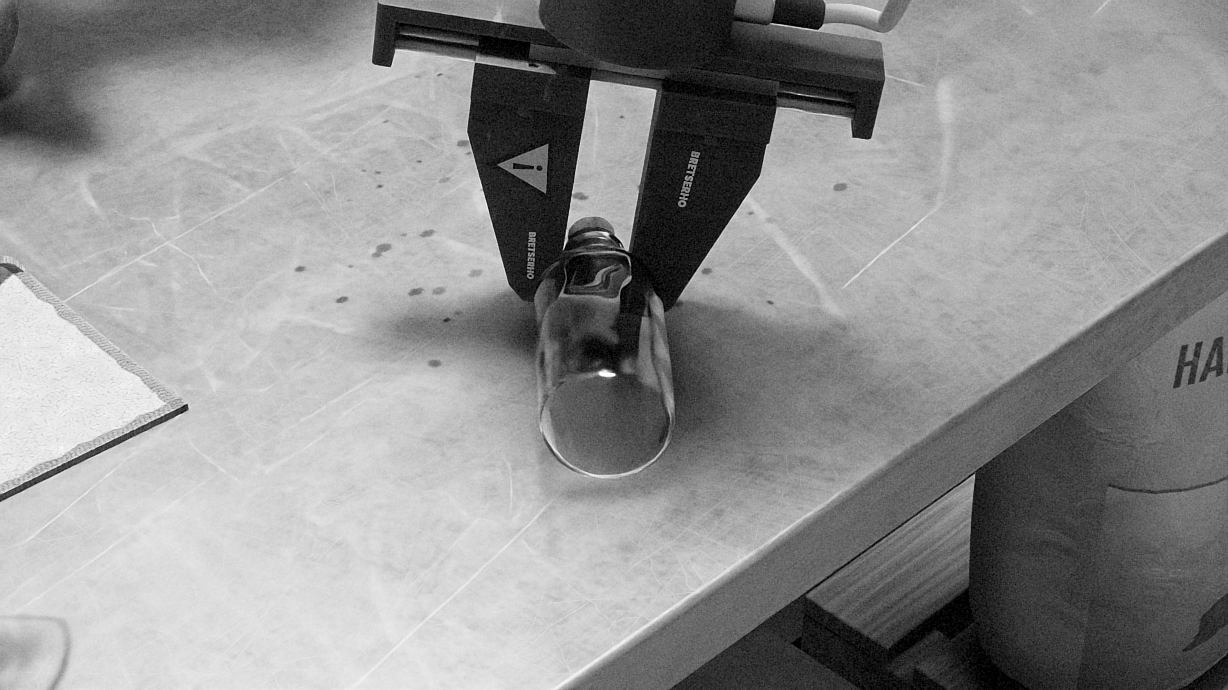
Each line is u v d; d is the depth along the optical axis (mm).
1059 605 1591
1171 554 1549
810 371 741
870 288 778
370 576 661
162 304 762
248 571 662
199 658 634
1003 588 1614
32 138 841
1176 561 1555
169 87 871
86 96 864
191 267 779
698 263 739
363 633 643
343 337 750
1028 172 837
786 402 728
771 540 677
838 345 752
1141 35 918
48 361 733
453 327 756
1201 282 811
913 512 729
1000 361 748
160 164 829
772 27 719
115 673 629
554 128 714
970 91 881
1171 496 1521
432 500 688
